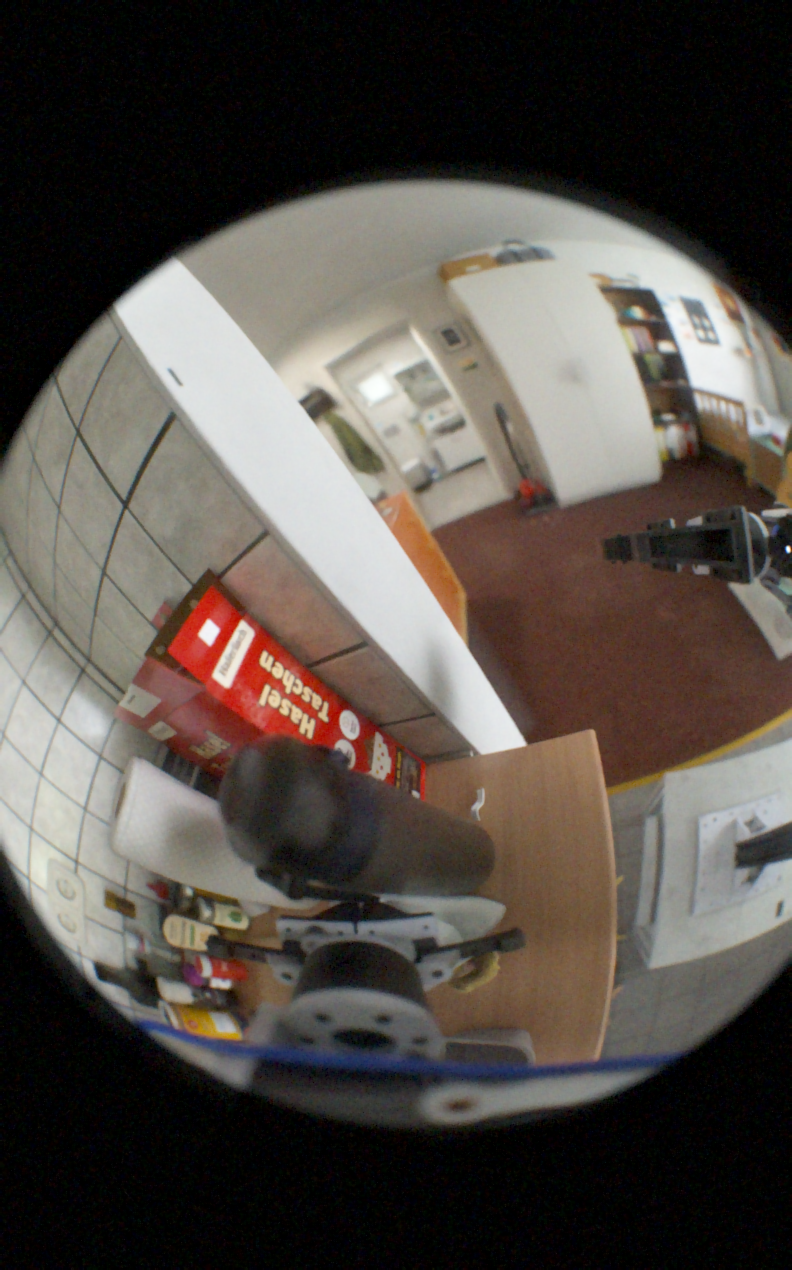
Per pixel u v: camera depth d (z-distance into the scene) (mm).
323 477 194
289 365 1626
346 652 221
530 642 1531
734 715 759
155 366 53
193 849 173
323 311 1182
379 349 2720
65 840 122
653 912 547
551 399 1481
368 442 2300
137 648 234
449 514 3036
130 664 261
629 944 512
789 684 615
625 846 763
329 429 2179
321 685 236
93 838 180
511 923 192
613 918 153
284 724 188
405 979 70
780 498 755
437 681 279
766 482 957
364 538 228
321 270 592
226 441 111
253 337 1009
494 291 878
